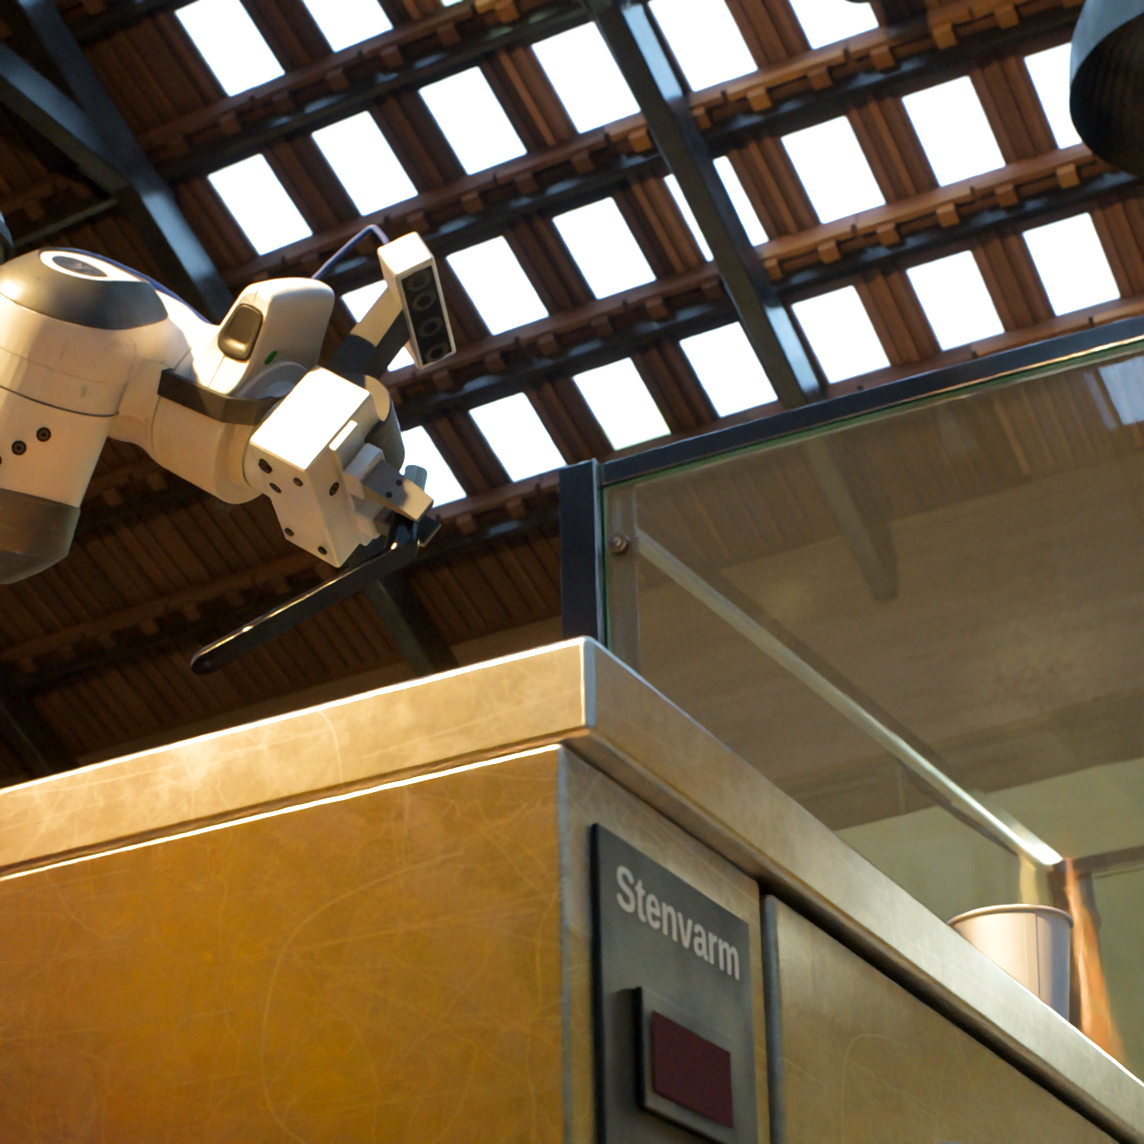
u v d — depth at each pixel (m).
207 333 1.341
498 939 0.854
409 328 1.379
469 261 4.580
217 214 4.567
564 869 0.851
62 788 0.982
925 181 4.277
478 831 0.873
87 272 1.287
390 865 0.888
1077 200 4.185
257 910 0.912
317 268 4.585
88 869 0.961
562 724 0.870
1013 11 3.952
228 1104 0.890
